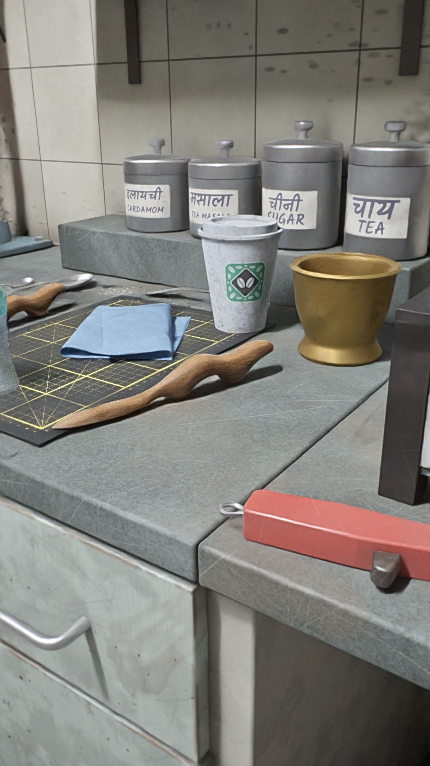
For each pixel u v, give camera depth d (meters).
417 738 1.030
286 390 0.610
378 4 0.793
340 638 0.358
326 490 0.453
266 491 0.412
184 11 0.939
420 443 0.415
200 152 1.000
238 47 0.911
